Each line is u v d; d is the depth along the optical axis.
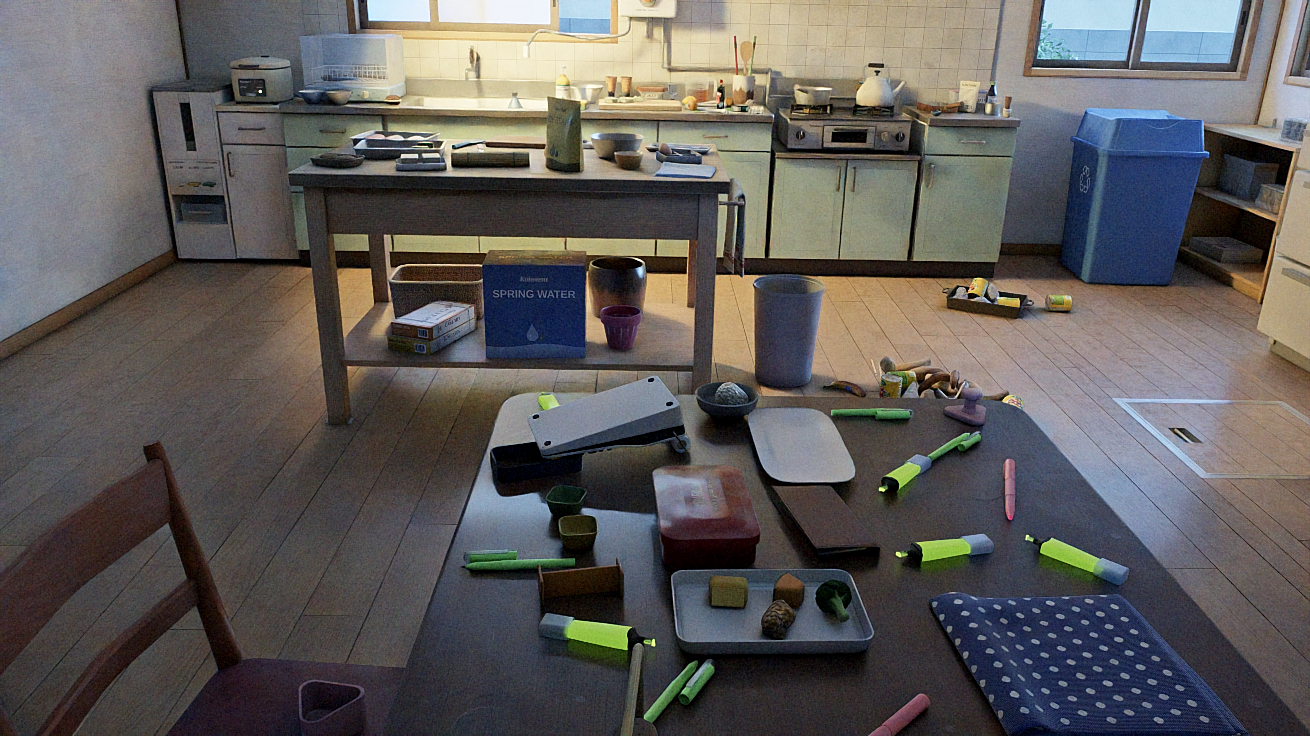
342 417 3.333
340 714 1.264
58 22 4.184
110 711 2.014
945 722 0.943
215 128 4.986
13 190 3.905
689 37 5.301
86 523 1.198
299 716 1.248
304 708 1.310
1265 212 4.912
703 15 5.262
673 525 1.178
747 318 4.528
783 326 3.645
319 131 4.880
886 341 4.268
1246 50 5.351
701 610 1.100
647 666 1.012
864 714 0.951
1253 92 5.439
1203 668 1.027
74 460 3.058
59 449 3.127
